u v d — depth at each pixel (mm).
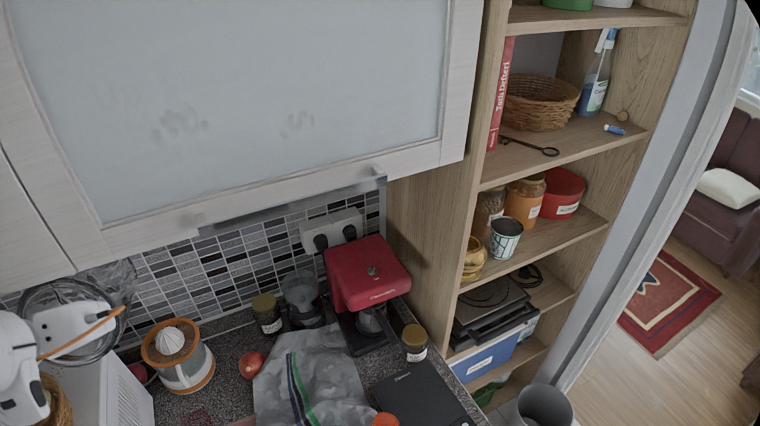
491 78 551
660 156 898
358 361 974
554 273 1332
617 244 1096
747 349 1832
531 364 1608
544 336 1478
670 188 897
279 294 1087
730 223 2138
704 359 1828
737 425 1491
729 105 730
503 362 1423
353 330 1014
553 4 647
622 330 2026
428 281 963
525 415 1670
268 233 950
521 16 567
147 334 874
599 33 910
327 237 991
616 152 976
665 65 784
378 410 870
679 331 1982
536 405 1604
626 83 889
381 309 946
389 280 871
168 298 924
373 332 984
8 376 300
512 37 644
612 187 1020
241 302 1043
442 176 753
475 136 622
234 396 899
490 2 499
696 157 813
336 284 906
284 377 899
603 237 1096
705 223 2306
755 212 1971
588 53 959
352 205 1023
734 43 648
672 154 867
